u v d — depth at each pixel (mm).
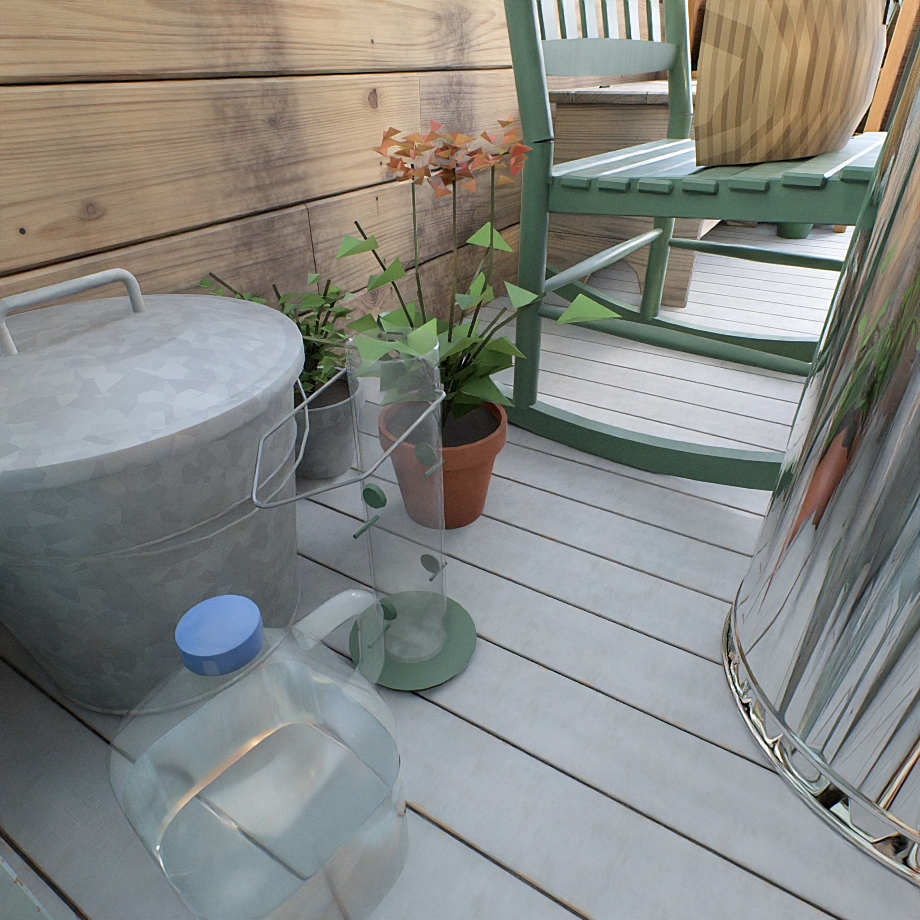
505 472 913
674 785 515
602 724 564
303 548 776
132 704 563
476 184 1340
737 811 497
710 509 831
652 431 1007
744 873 459
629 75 1917
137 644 511
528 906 443
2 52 578
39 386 424
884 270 373
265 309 612
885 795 441
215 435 432
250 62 799
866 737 438
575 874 460
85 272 697
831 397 429
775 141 745
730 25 701
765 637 523
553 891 451
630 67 990
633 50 980
